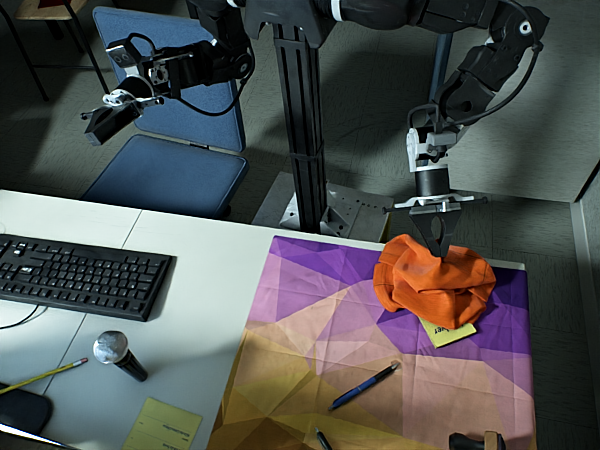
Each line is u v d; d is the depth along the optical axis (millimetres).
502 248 1789
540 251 1767
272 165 2154
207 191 1467
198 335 859
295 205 1331
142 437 761
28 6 2312
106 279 921
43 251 983
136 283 911
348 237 1308
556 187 1734
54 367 846
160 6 3112
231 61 998
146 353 847
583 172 1650
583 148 1570
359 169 2093
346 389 778
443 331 813
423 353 802
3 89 2699
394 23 733
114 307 881
